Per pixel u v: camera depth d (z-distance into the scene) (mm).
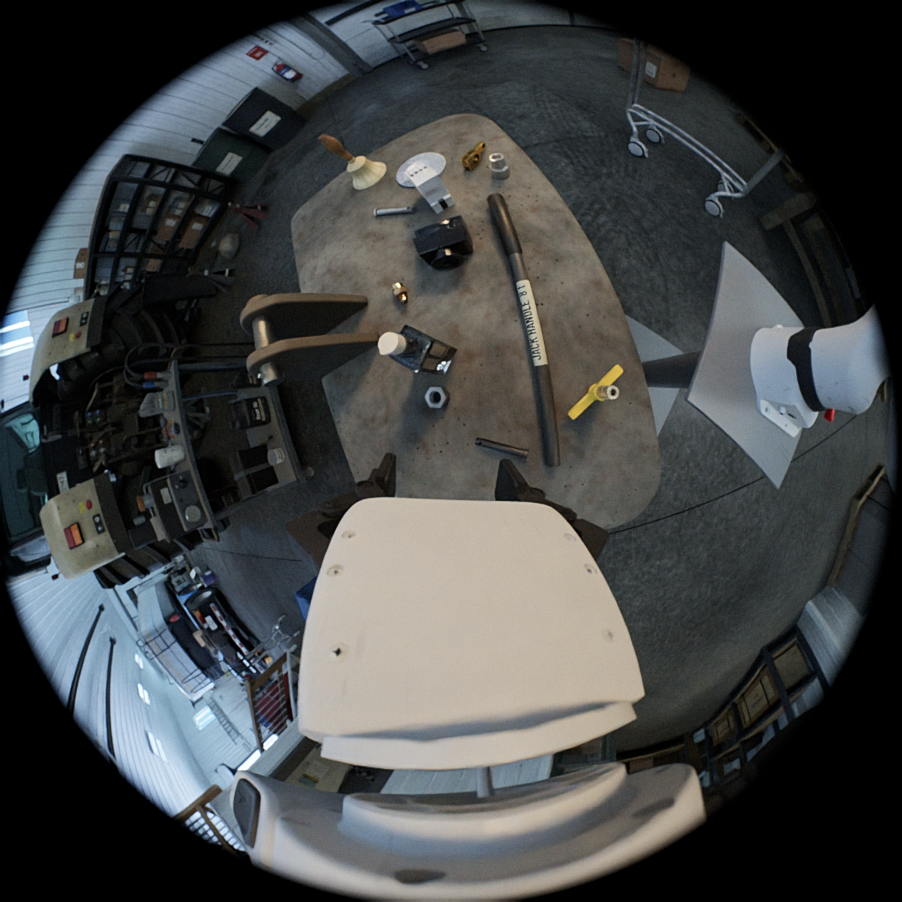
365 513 99
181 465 968
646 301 802
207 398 2218
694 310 706
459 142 257
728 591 818
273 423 1469
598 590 63
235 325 1765
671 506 948
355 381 442
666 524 971
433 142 269
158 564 1212
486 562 73
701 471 854
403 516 97
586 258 268
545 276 298
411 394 410
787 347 113
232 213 1580
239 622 4519
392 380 416
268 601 2823
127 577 909
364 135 939
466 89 586
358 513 99
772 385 164
